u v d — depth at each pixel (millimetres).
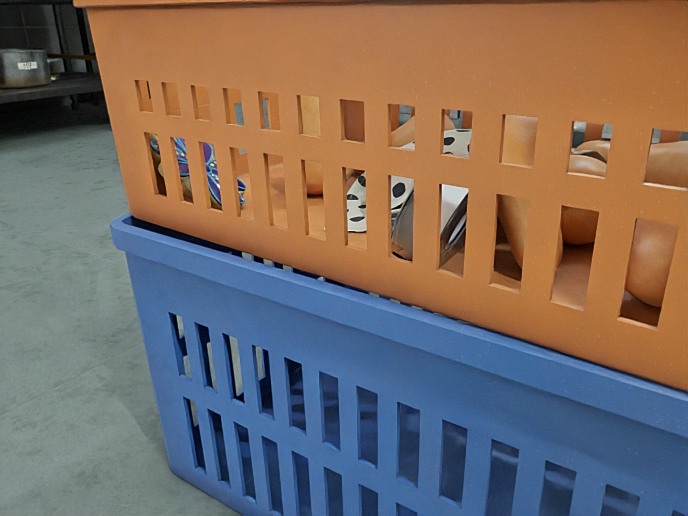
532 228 301
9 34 2901
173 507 596
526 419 347
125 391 779
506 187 302
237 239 452
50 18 3043
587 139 589
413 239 350
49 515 588
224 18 380
